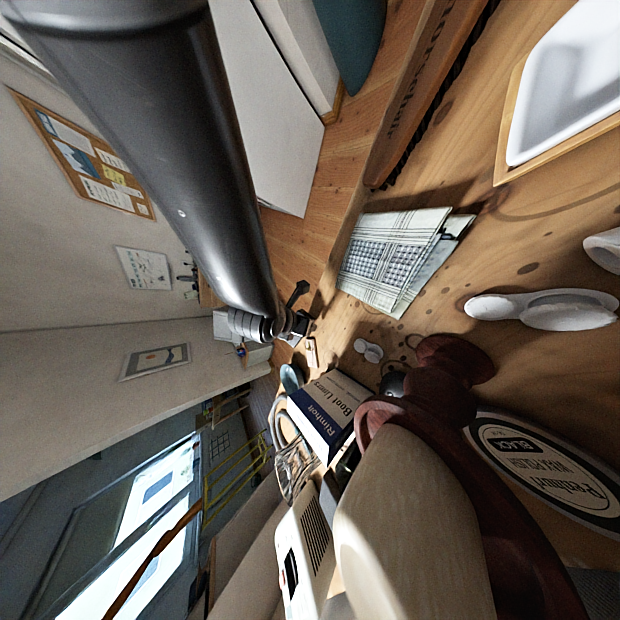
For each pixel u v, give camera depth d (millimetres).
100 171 1634
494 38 222
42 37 76
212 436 3492
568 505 193
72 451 1342
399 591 54
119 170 1667
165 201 100
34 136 1498
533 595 77
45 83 1449
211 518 2188
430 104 232
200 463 3147
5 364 1715
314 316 476
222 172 97
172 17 76
